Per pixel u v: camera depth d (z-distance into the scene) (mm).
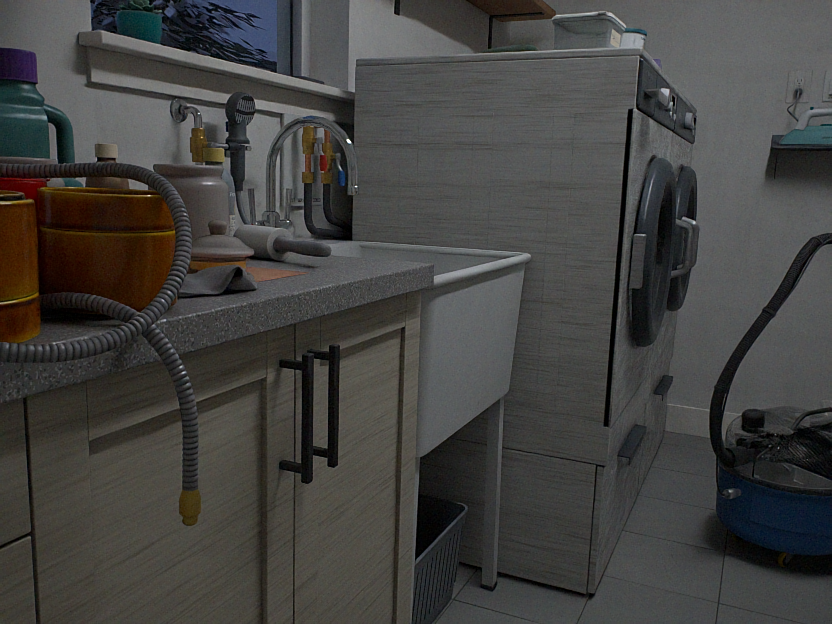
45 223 670
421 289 1301
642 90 1708
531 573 1970
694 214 2822
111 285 671
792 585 2020
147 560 741
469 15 2883
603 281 1784
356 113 1994
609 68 1710
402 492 1271
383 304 1135
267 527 913
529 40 3302
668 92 1951
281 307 854
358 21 2145
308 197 1901
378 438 1184
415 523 1428
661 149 2130
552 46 3265
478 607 1866
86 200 652
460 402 1531
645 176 1972
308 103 1938
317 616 1064
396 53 2374
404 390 1236
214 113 1636
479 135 1859
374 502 1194
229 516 855
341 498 1093
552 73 1765
